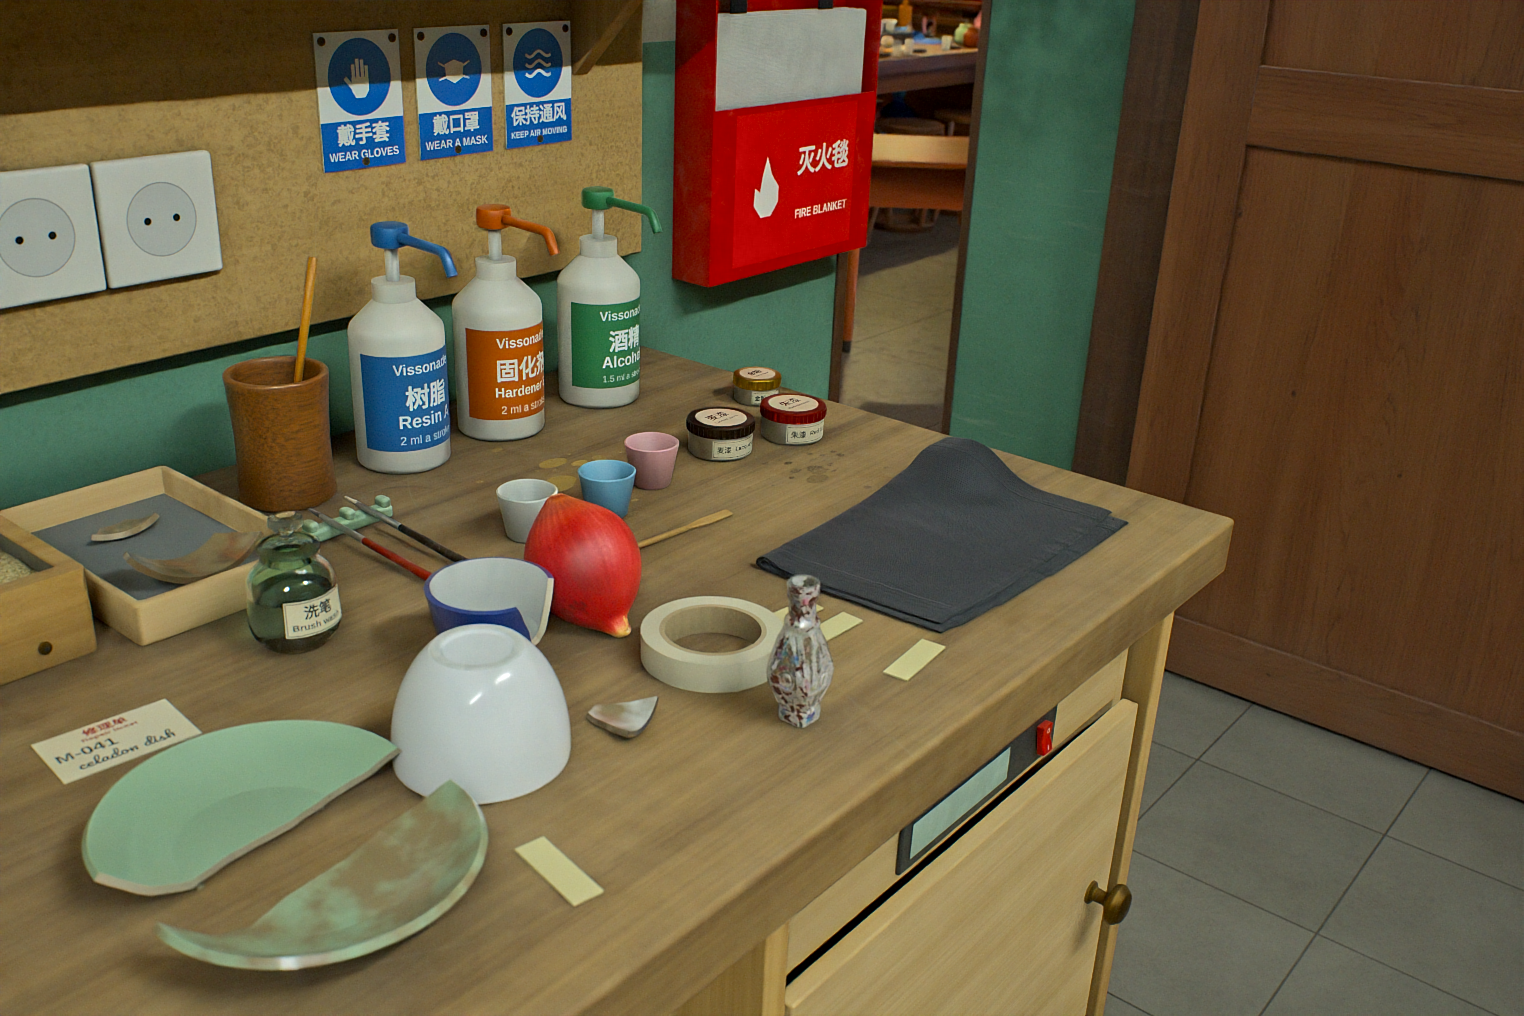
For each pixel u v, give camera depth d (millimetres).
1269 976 1840
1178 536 1019
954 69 6051
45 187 890
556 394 1260
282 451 981
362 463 1081
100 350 957
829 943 1029
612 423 1196
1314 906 1975
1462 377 2106
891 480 1068
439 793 664
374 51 1055
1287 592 2382
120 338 966
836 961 823
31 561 810
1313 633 2373
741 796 704
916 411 3858
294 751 701
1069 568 963
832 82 1472
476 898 625
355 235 1090
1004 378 2781
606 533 834
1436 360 2123
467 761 680
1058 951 1124
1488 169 1998
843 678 815
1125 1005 1782
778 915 673
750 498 1056
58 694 768
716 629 859
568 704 778
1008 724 826
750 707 782
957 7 8111
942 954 937
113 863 611
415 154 1112
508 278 1114
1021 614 897
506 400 1129
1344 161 2126
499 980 579
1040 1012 1132
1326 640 2362
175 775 676
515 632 719
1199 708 2459
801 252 1494
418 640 838
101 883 625
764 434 1171
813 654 743
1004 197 2667
